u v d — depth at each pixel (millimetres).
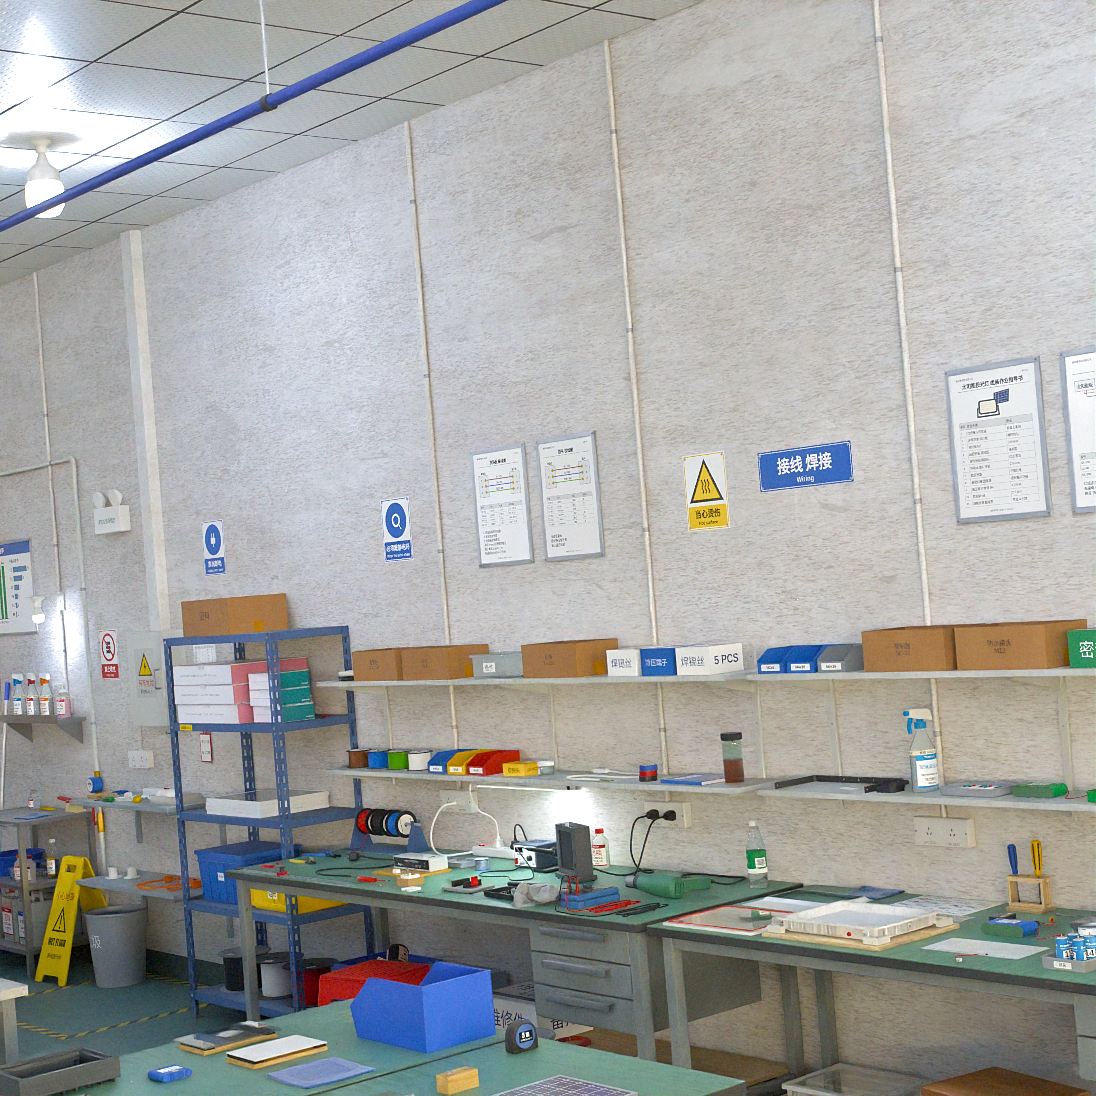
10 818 9929
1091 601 5248
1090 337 5209
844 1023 6021
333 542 8113
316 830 8328
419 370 7581
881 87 5695
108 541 9692
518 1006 6763
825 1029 5983
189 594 9082
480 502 7310
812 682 5927
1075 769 5315
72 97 6818
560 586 6981
